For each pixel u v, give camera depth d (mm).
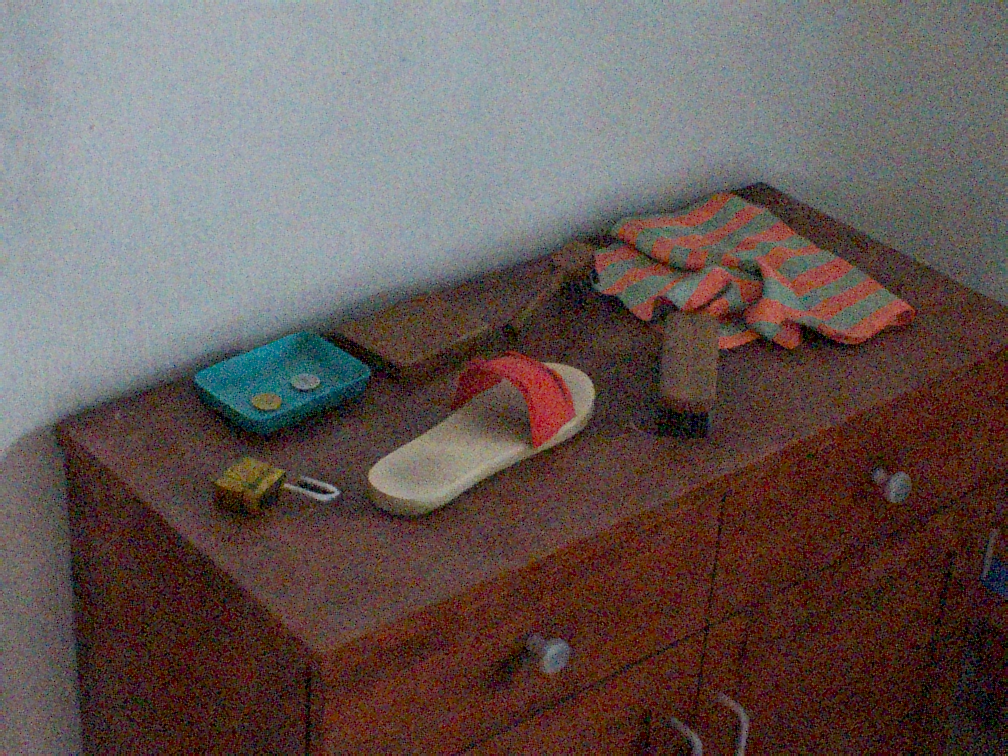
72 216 1674
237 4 1689
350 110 1816
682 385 1761
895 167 2386
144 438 1723
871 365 1893
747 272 1961
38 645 1848
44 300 1691
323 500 1643
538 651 1646
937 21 2317
